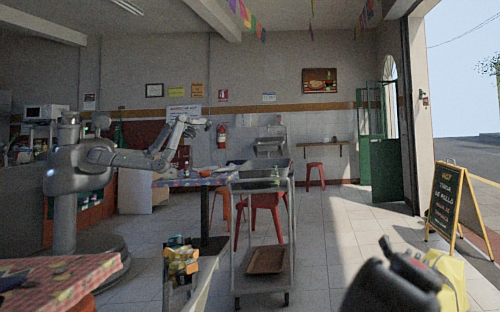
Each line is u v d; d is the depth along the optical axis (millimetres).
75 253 2149
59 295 862
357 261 2394
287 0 3986
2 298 779
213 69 5215
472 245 2598
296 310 1815
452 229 2315
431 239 2753
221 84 5196
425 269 387
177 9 4151
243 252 2637
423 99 3409
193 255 1476
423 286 358
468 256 2404
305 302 1890
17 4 3773
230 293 1806
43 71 5081
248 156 5088
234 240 2678
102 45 5169
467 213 2509
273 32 5329
